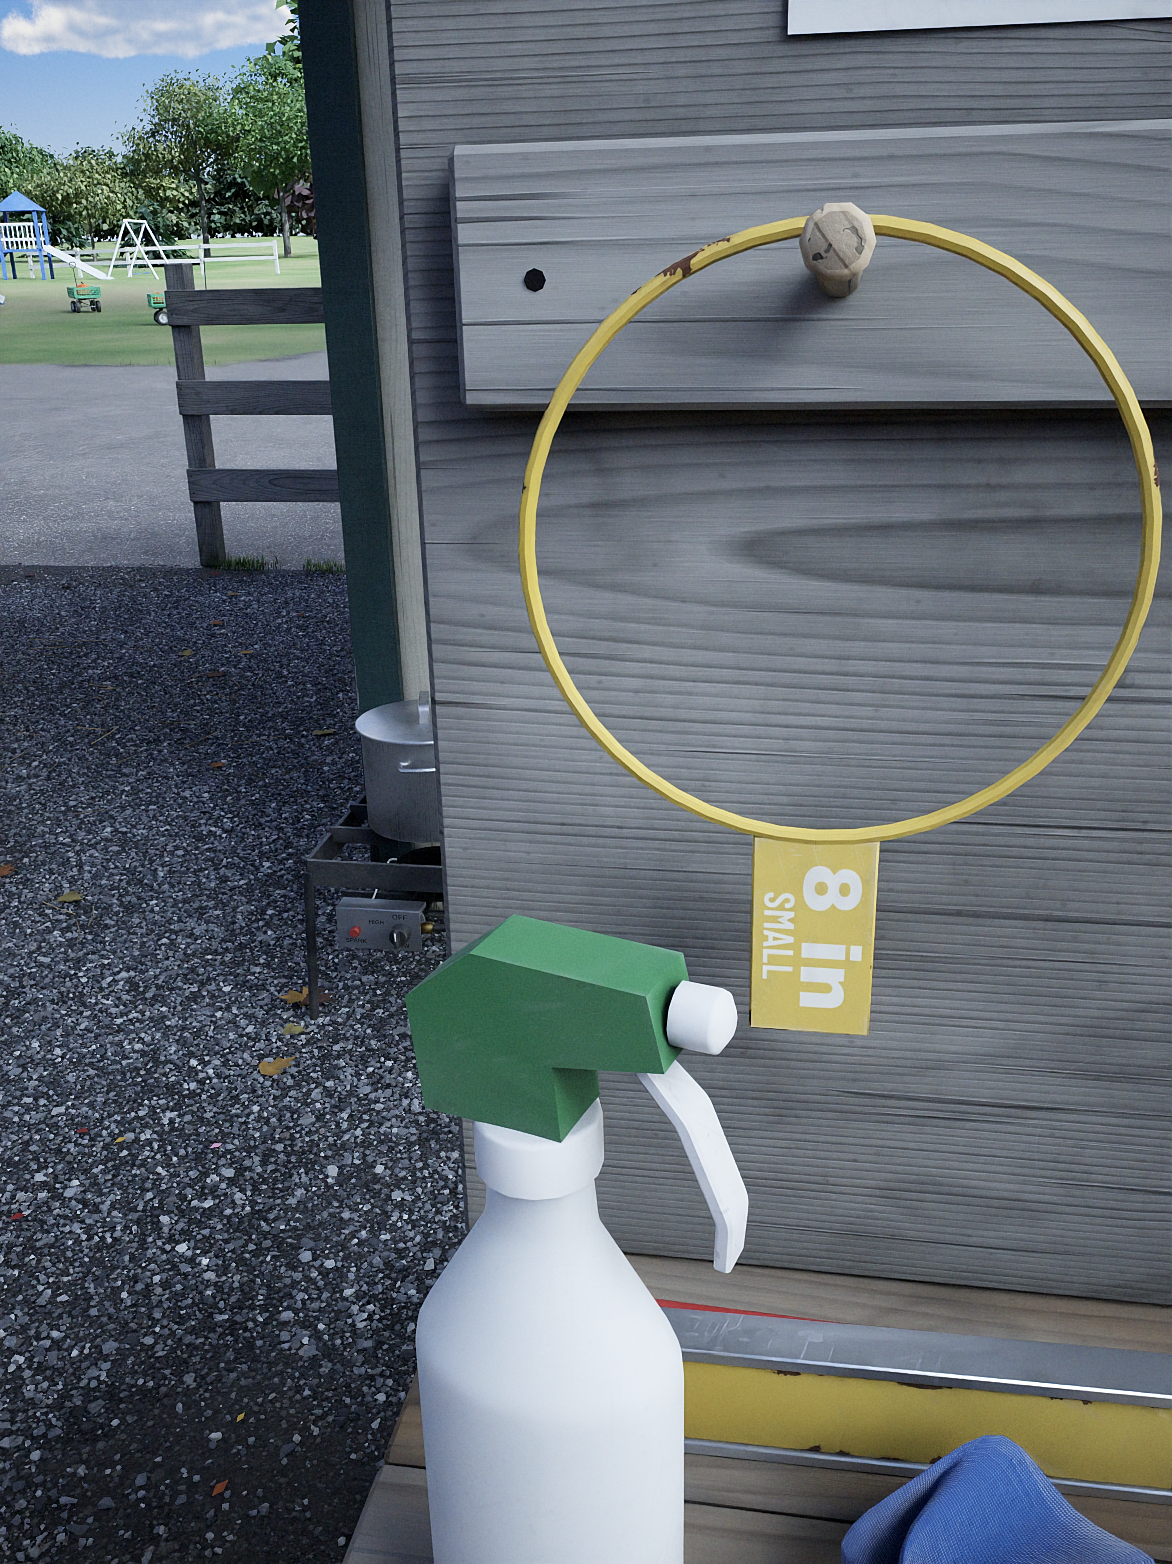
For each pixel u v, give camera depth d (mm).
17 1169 2160
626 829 589
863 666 547
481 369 511
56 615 5425
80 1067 2426
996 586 527
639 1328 418
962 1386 526
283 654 4843
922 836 567
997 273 443
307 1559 1508
